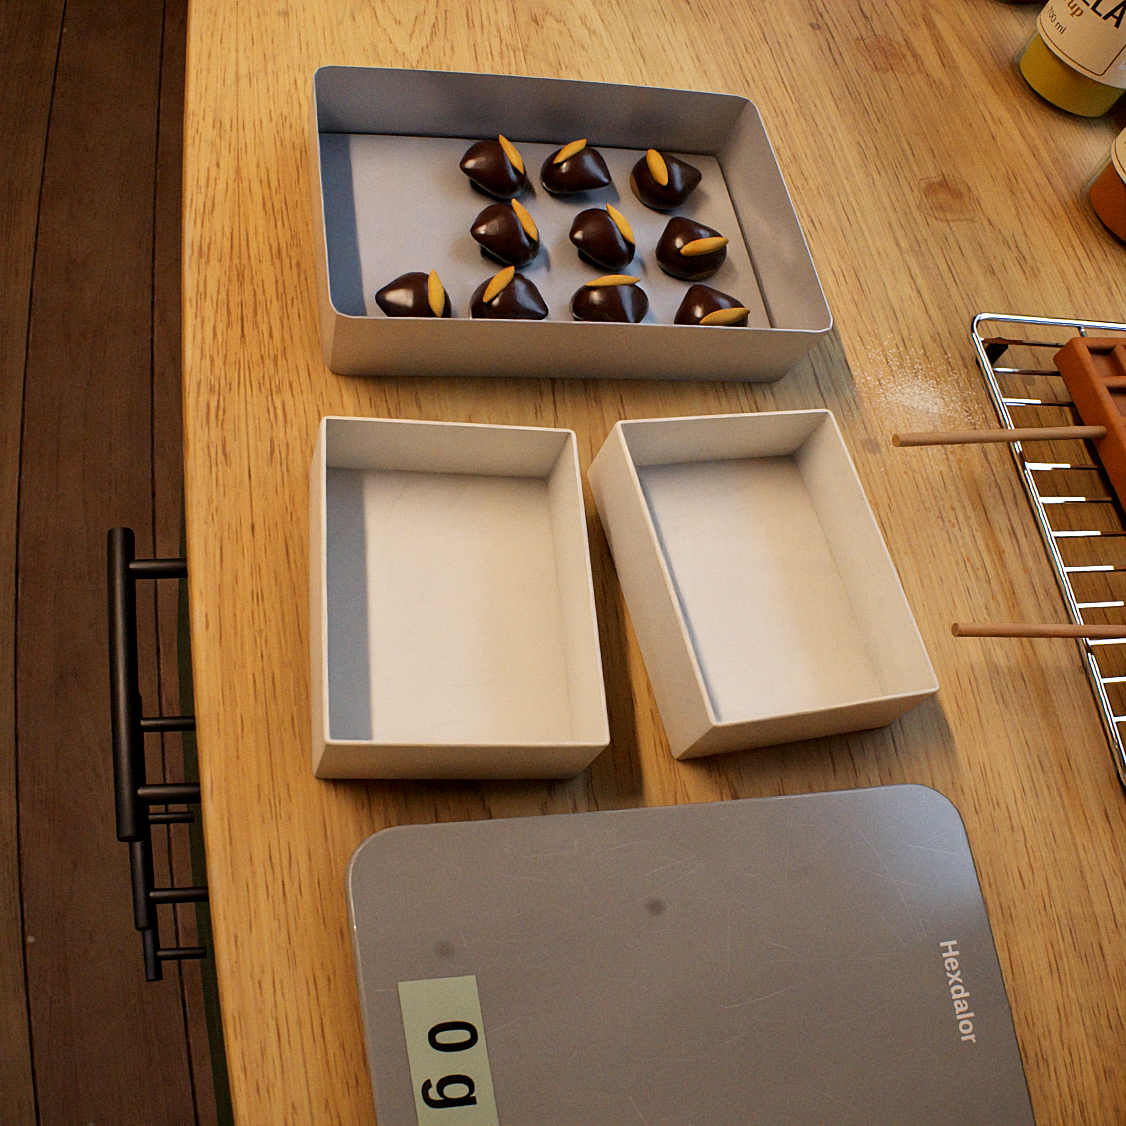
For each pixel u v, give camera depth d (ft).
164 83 5.817
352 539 1.628
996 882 1.629
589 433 1.806
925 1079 1.421
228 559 1.590
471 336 1.702
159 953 3.031
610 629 1.671
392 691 1.547
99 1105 3.776
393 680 1.554
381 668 1.558
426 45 2.109
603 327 1.721
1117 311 2.213
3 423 4.807
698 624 1.689
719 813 1.523
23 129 5.500
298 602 1.586
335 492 1.654
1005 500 1.933
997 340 1.992
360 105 1.909
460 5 2.181
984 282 2.154
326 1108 1.315
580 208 1.986
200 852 2.933
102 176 5.472
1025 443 2.000
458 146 1.990
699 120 2.045
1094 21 2.246
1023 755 1.730
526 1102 1.313
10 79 5.625
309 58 2.032
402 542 1.643
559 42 2.190
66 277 5.182
